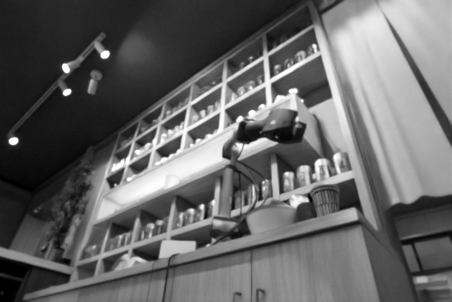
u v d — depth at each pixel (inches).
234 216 54.84
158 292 44.23
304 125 36.21
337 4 73.98
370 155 48.26
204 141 70.21
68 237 103.98
